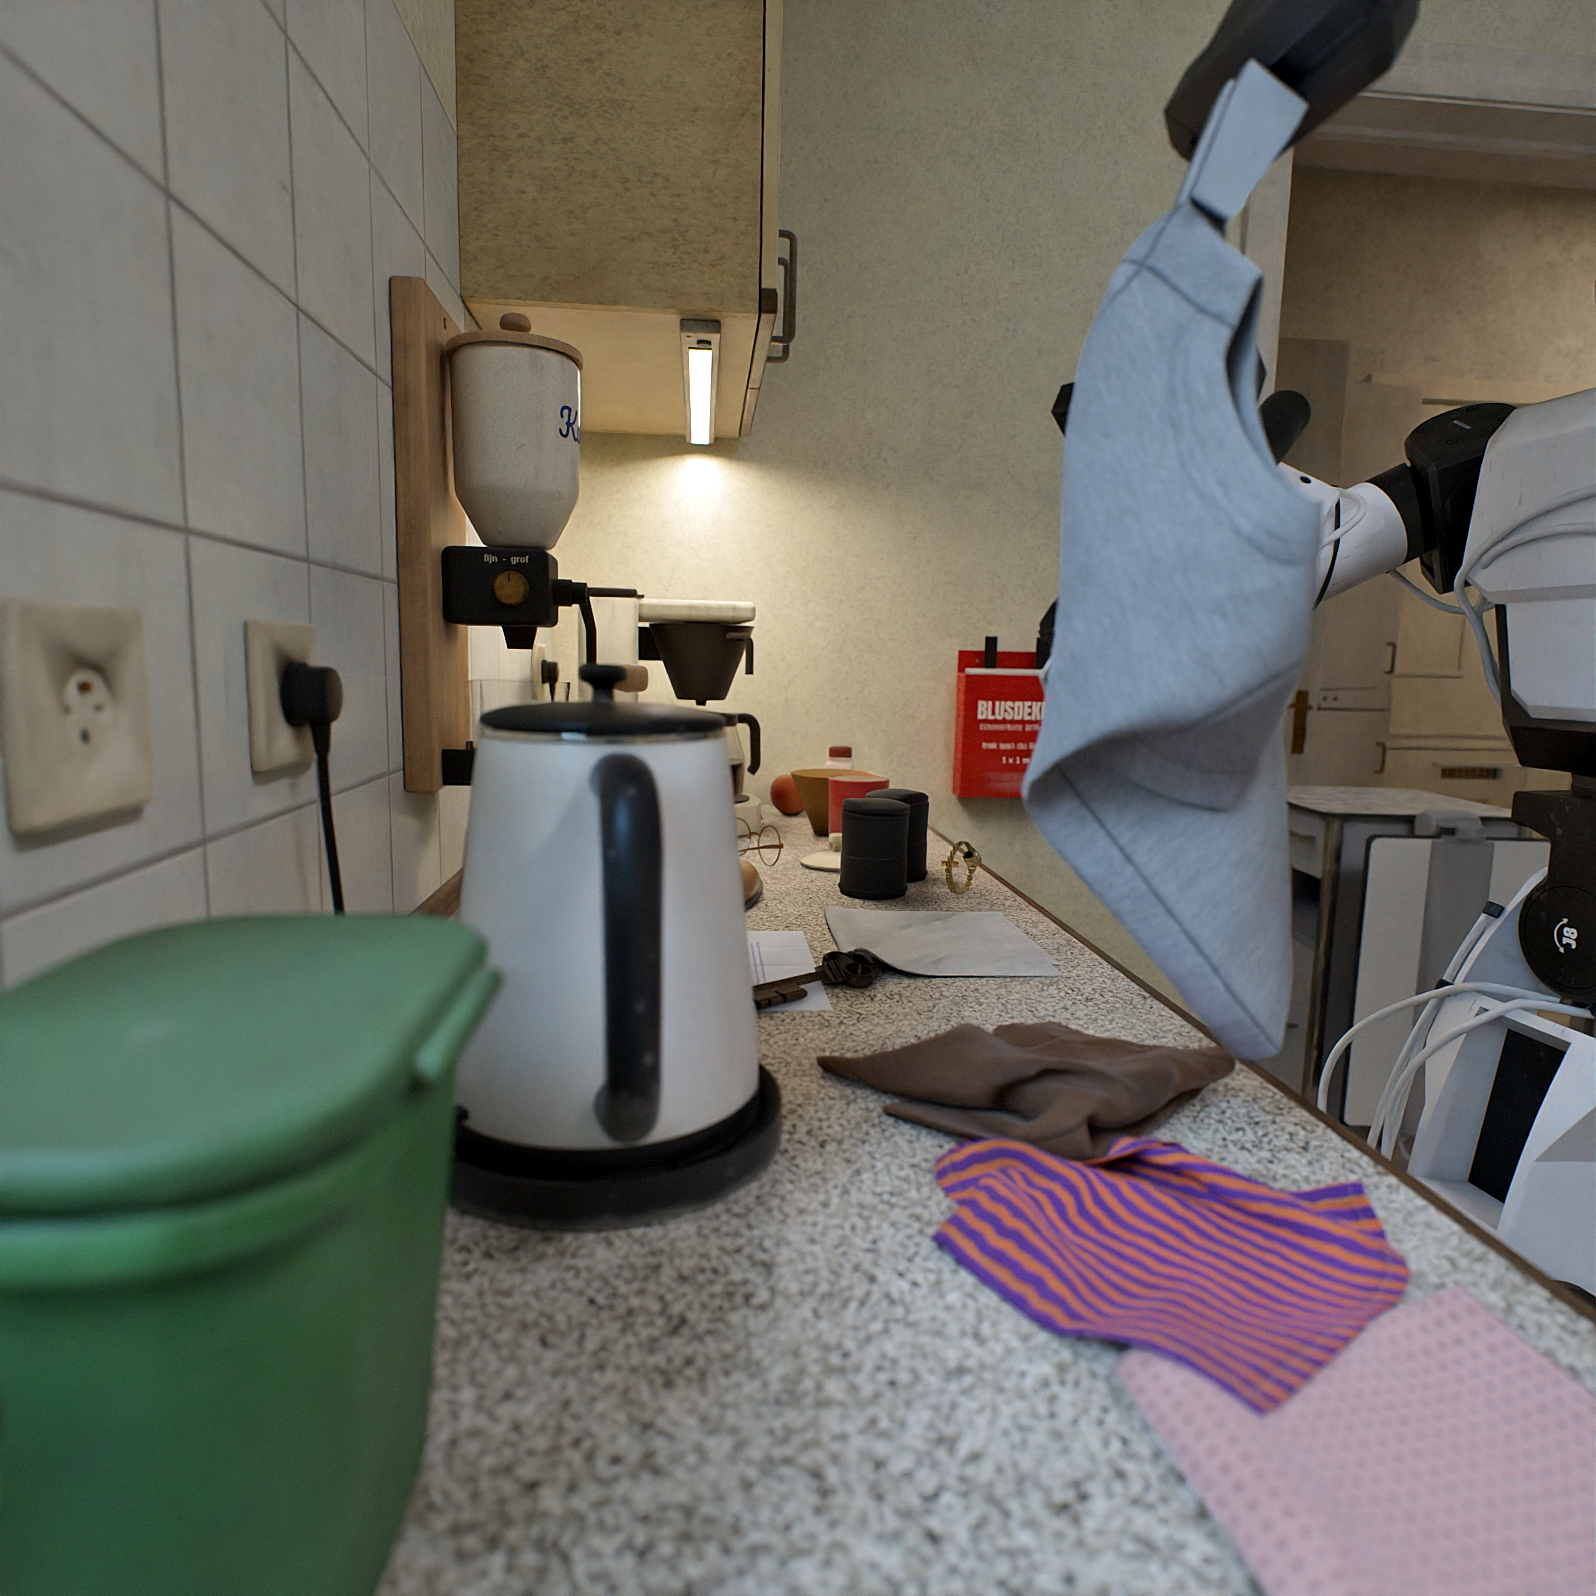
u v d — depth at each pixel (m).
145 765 0.428
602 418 1.517
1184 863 0.458
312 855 0.638
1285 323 3.657
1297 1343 0.357
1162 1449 0.320
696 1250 0.422
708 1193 0.453
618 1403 0.335
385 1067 0.209
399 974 0.266
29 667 0.353
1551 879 0.819
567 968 0.437
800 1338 0.369
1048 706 0.446
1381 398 3.404
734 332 1.103
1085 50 1.626
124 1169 0.170
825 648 1.713
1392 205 3.639
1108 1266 0.414
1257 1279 0.408
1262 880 0.463
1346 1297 0.396
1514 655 0.819
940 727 1.751
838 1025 0.687
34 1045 0.214
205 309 0.494
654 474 1.647
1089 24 1.621
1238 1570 0.278
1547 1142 0.756
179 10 0.467
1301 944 2.091
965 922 0.951
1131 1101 0.507
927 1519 0.292
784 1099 0.569
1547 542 0.777
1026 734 1.713
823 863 1.184
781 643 1.704
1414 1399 0.331
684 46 1.001
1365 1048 1.937
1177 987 0.471
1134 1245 0.430
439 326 0.829
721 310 1.037
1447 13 1.676
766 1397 0.339
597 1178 0.442
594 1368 0.351
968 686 1.691
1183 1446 0.309
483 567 0.842
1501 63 1.681
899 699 1.737
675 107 1.007
